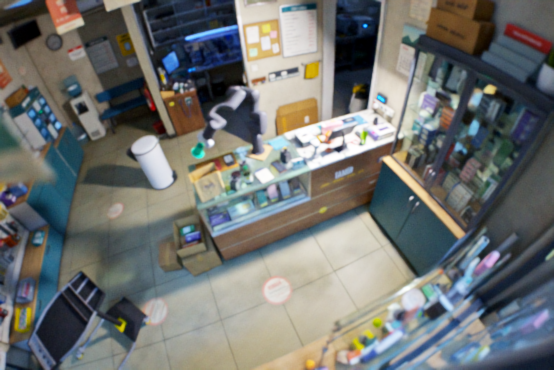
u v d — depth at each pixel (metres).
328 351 1.569
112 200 3.277
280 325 2.133
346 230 2.775
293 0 2.497
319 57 3.159
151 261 2.611
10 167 0.348
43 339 1.330
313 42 2.960
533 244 1.218
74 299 1.579
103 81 4.077
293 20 2.661
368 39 5.634
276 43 2.793
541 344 0.266
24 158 0.334
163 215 3.049
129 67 4.160
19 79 2.723
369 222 2.825
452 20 1.203
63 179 3.145
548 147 1.101
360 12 5.288
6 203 2.079
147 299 2.310
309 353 1.569
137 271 2.526
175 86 3.881
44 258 2.236
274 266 2.536
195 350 1.985
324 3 2.619
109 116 4.213
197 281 2.449
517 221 1.447
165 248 2.529
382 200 2.511
